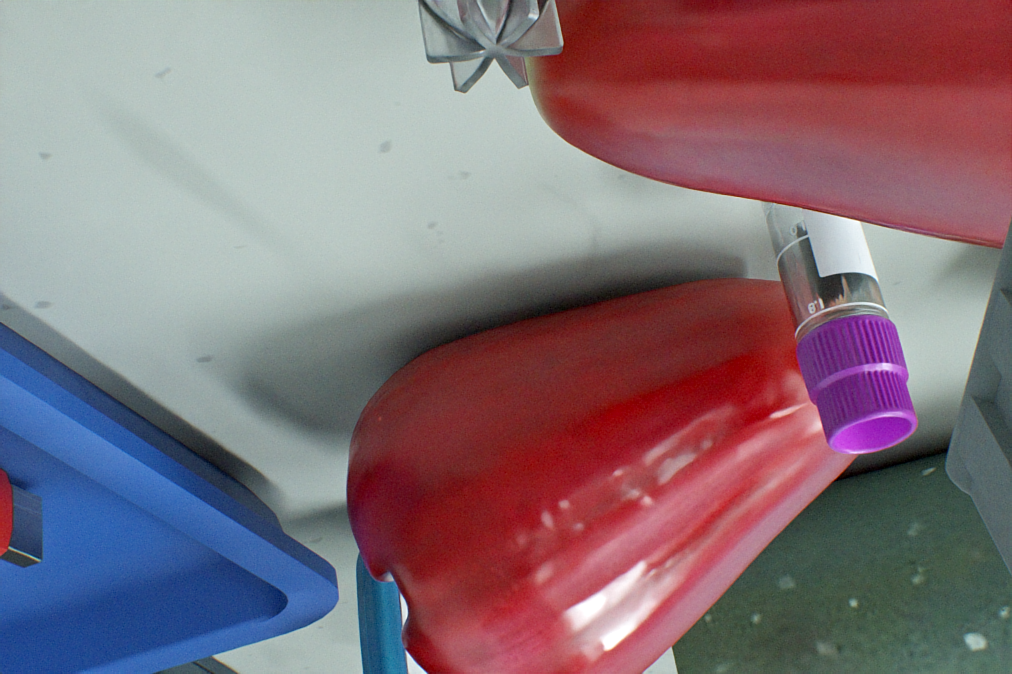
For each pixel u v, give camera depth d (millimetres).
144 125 228
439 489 256
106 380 285
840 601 329
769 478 260
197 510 280
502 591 253
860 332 229
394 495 260
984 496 82
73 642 339
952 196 172
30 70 215
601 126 186
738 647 331
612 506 254
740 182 185
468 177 250
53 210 242
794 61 170
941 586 324
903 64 164
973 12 159
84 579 338
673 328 263
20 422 246
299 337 282
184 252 256
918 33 162
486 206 257
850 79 167
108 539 329
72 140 229
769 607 333
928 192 173
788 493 263
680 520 257
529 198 257
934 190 172
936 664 322
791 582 334
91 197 240
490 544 253
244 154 237
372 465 265
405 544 257
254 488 329
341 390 300
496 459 256
